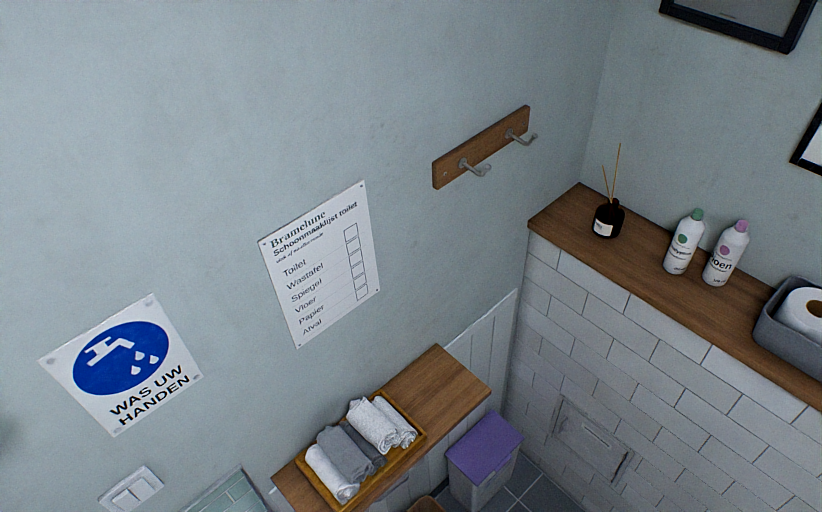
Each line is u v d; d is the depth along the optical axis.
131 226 0.678
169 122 0.642
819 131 1.004
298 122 0.767
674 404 1.411
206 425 0.981
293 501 1.187
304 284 0.948
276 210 0.826
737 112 1.108
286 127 0.758
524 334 1.769
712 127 1.163
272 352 0.999
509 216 1.352
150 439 0.902
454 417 1.299
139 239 0.695
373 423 1.182
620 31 1.200
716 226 1.281
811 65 0.971
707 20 1.030
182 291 0.786
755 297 1.236
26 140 0.551
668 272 1.294
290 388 1.099
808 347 1.061
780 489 1.293
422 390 1.349
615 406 1.609
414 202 1.053
